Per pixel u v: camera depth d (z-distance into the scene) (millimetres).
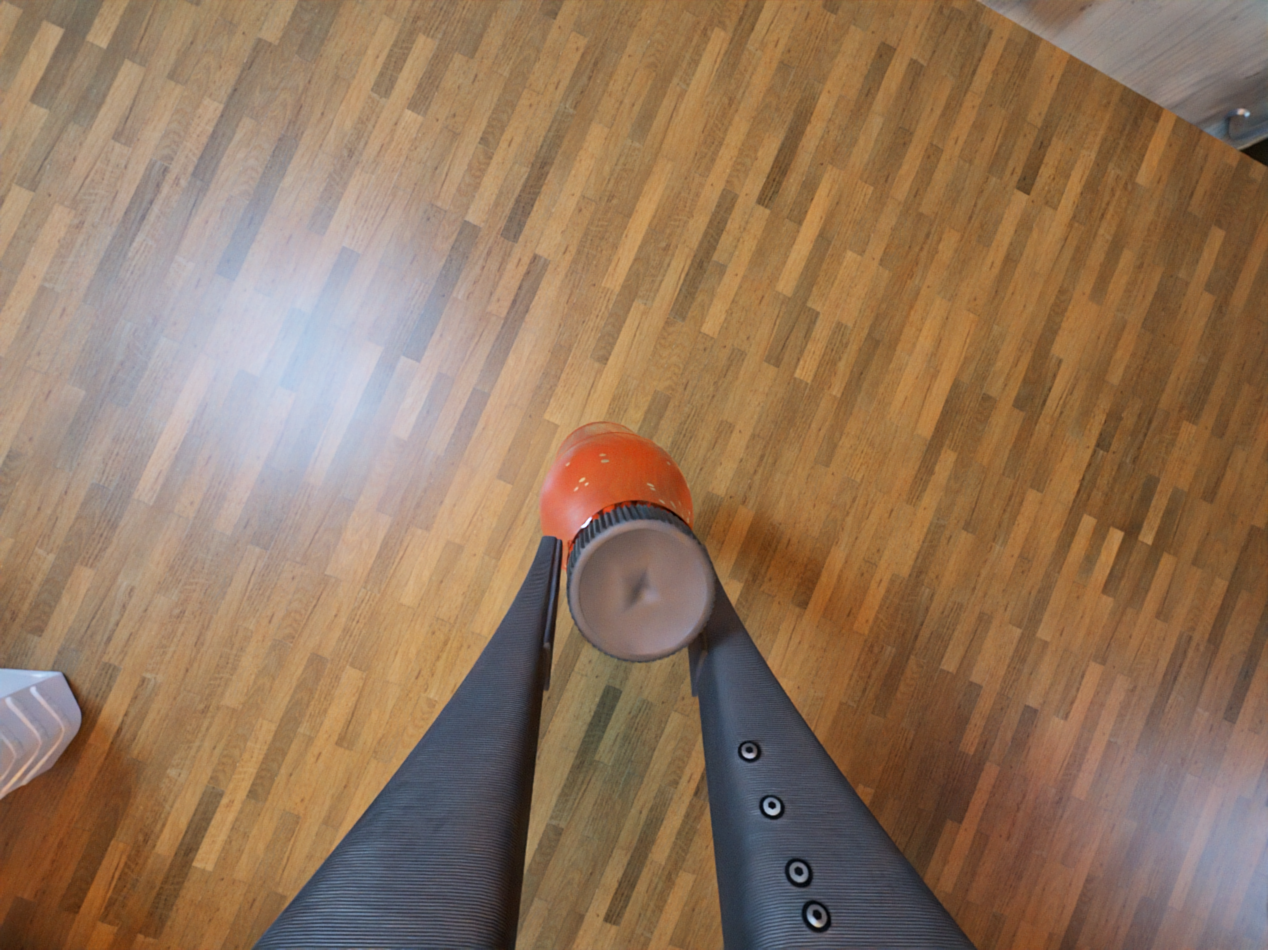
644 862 497
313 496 465
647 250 496
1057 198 541
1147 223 552
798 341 512
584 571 101
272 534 461
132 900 450
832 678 516
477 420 480
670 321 499
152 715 452
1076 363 543
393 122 472
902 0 523
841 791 94
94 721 447
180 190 453
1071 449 543
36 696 416
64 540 444
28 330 441
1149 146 552
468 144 479
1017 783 537
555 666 488
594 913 492
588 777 491
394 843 82
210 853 457
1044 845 540
